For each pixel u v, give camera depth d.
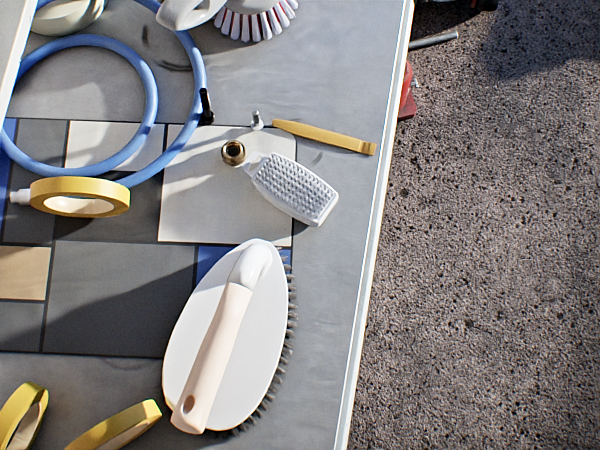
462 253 2.264
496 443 2.133
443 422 2.149
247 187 1.237
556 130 2.352
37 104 1.280
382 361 2.192
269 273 1.151
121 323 1.187
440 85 2.394
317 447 1.140
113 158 1.238
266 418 1.151
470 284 2.241
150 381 1.167
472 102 2.379
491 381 2.174
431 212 2.296
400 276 2.251
